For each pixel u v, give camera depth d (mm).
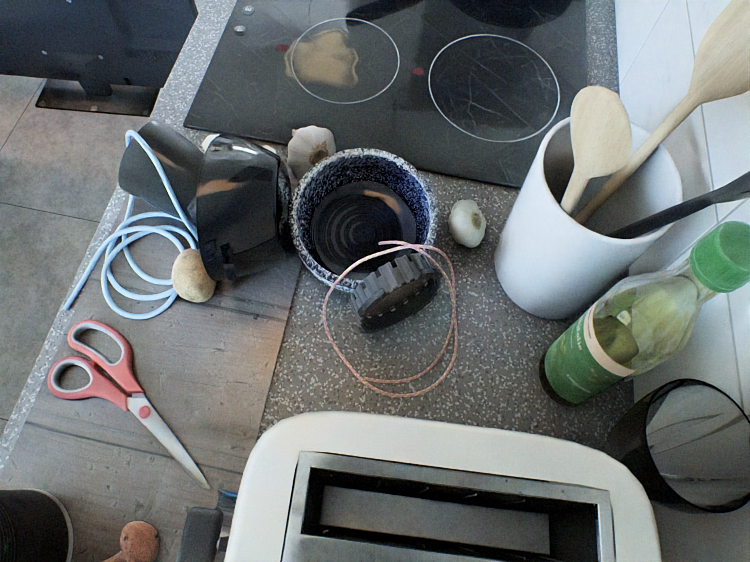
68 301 506
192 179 496
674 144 488
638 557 261
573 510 301
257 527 262
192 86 637
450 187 586
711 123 429
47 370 481
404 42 674
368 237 543
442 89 641
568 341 419
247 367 486
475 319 518
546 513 346
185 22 1508
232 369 485
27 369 1385
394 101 630
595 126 279
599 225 522
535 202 412
